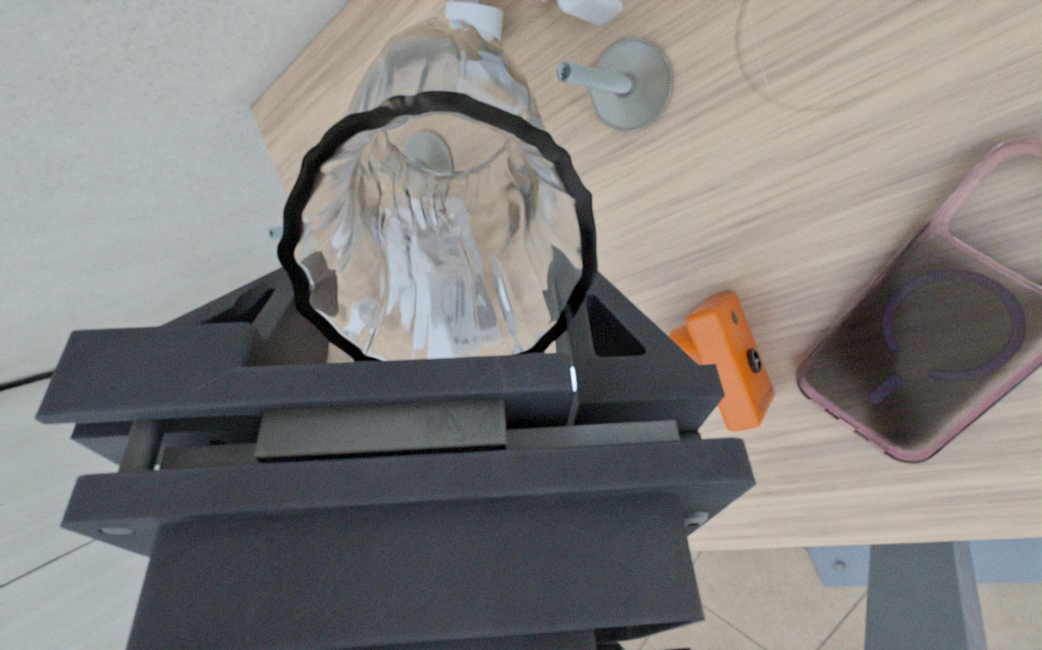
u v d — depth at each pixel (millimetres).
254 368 94
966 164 256
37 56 357
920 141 263
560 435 98
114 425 98
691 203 328
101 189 566
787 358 320
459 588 80
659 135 328
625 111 328
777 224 306
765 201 306
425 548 83
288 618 77
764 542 356
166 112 479
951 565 697
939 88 255
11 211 536
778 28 282
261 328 109
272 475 84
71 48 362
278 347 111
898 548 766
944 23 248
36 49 351
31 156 462
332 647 76
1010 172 249
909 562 732
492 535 84
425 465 86
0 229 562
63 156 481
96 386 91
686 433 137
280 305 118
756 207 309
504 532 85
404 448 90
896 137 268
